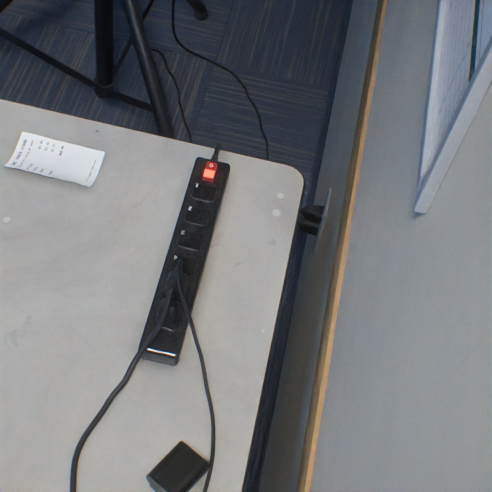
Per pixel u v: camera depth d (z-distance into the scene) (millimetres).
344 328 955
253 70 2512
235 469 1060
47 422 1065
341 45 2569
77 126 1337
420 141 740
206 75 2476
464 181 538
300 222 1670
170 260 1183
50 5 2557
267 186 1316
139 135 1342
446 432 446
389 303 703
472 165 527
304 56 2569
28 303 1154
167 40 2536
